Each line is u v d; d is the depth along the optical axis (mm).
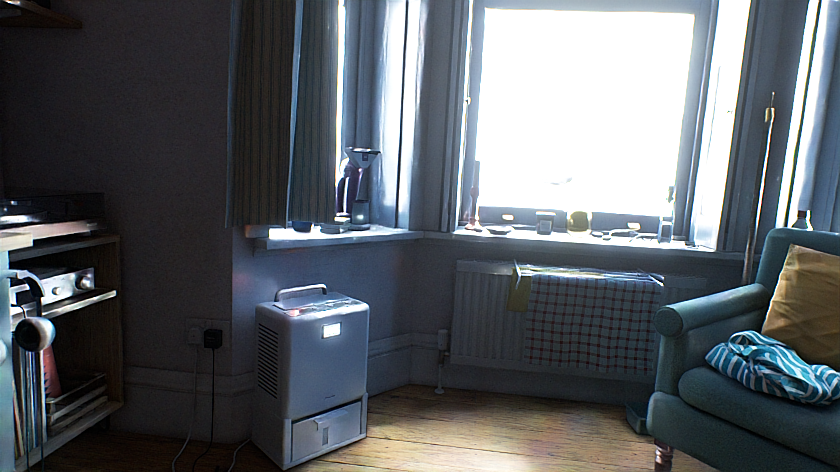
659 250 1921
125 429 1682
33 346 1073
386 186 2052
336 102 1654
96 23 1542
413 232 1979
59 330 1632
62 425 1447
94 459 1524
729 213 1866
